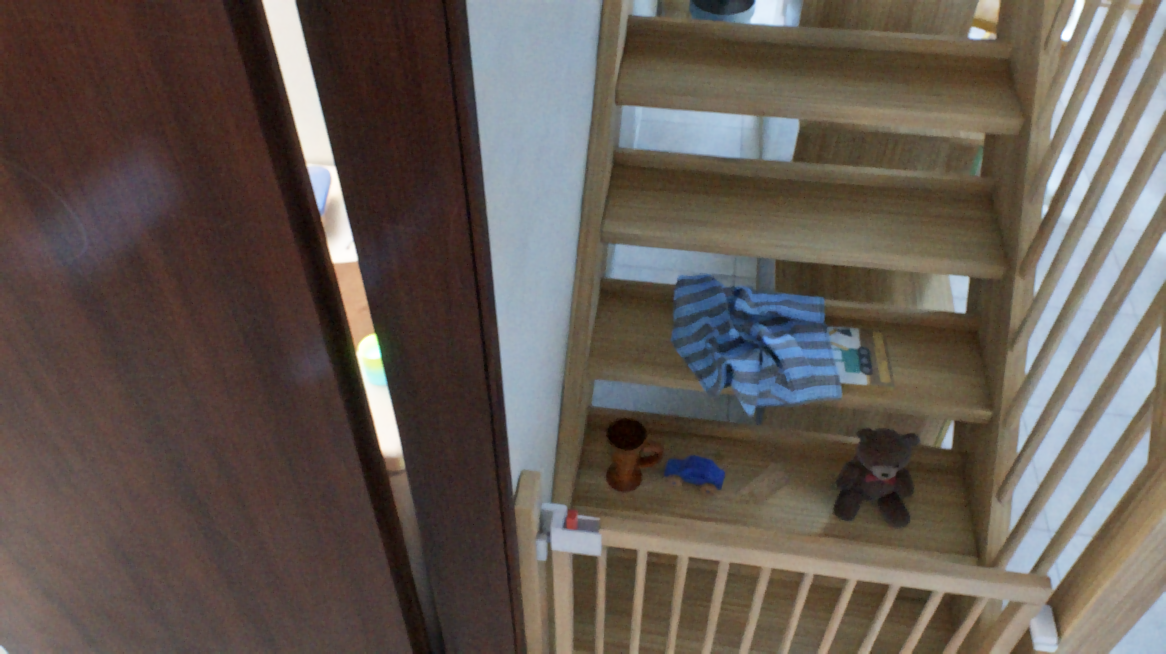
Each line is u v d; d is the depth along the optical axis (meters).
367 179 0.919
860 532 1.927
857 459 1.923
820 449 2.065
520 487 1.441
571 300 1.937
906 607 2.029
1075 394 2.682
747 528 1.932
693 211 2.004
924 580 1.428
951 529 1.934
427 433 1.211
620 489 1.984
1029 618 1.459
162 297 1.065
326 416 1.177
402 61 0.819
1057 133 1.744
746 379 1.902
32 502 1.481
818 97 1.945
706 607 2.024
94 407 1.254
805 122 2.268
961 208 2.011
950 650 1.580
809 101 1.935
